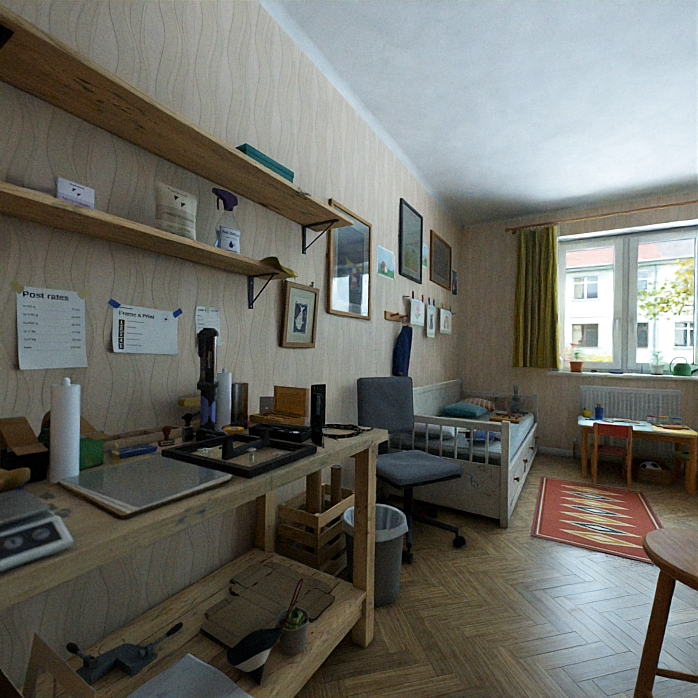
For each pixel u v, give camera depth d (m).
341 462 2.204
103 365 1.084
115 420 1.115
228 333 1.474
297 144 1.820
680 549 0.844
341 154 2.160
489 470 2.264
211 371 1.126
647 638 0.918
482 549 1.959
